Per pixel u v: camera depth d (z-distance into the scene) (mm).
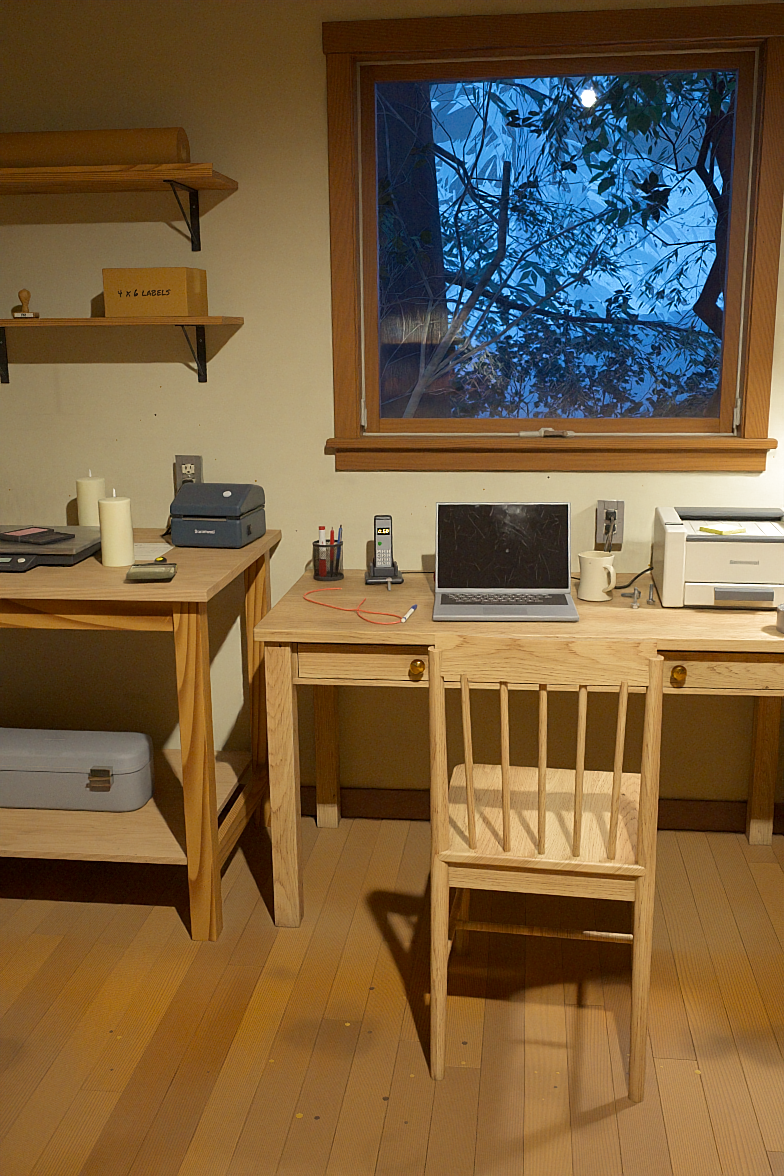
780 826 3144
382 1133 1995
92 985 2456
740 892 2829
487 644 1906
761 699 2988
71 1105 2076
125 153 2760
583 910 2749
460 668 1930
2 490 3188
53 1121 2034
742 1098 2076
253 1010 2360
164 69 2878
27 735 2927
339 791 3233
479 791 2325
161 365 3054
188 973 2498
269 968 2514
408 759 3237
